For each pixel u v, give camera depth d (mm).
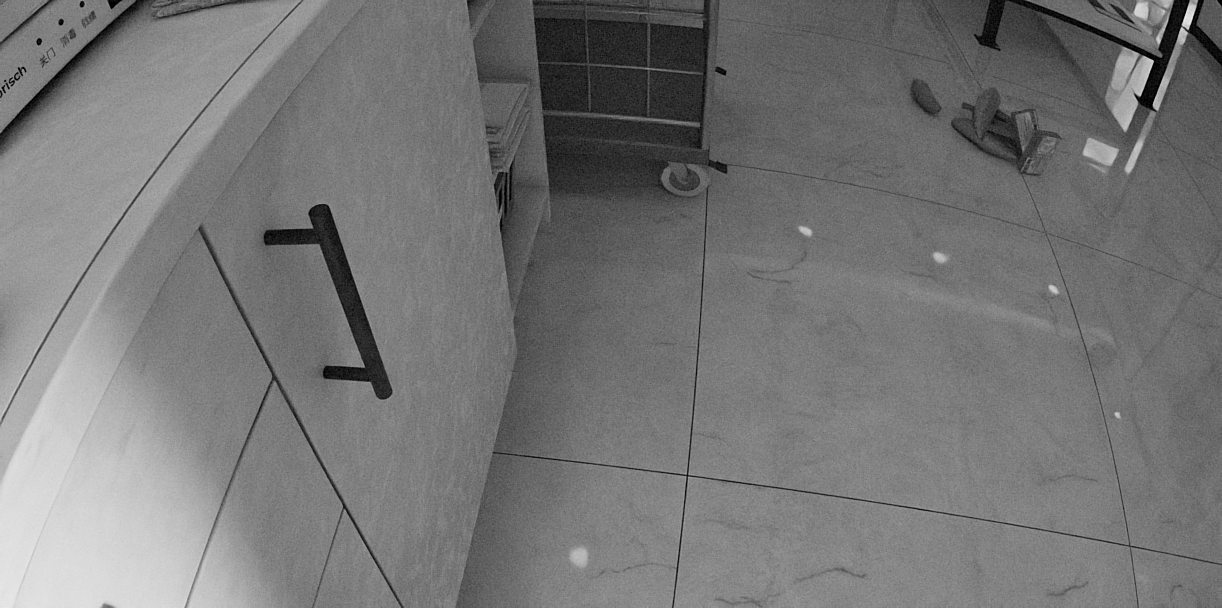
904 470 1158
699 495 1166
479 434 1010
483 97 974
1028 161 1449
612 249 1405
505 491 1194
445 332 794
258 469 453
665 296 1343
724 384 1251
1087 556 1063
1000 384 1218
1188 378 1203
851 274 1347
